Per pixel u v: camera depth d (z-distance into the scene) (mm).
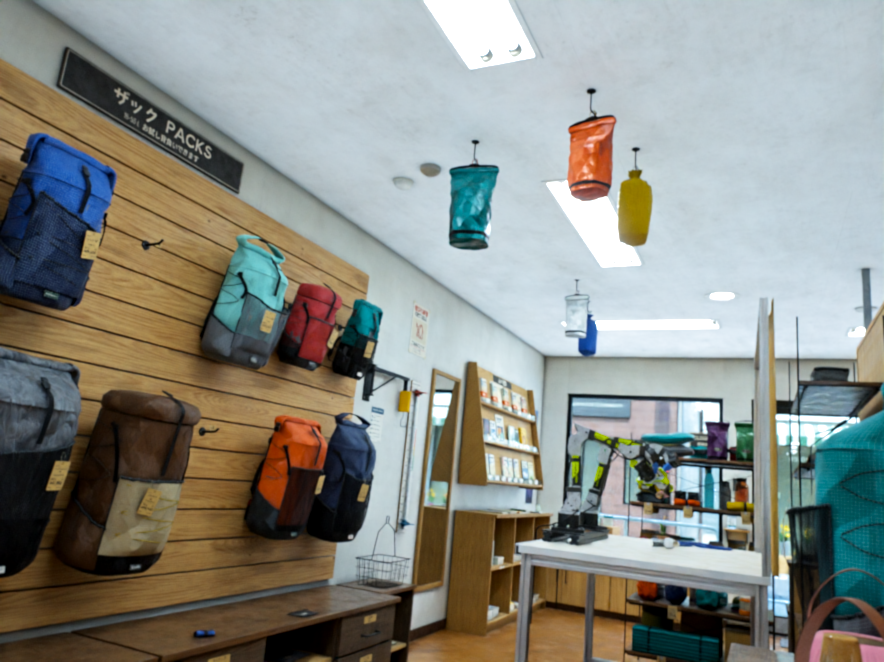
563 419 7203
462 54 2299
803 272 4085
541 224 3722
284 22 2218
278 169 3337
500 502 6148
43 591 2223
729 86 2335
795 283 4296
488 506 5879
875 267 3893
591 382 7171
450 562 5158
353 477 3424
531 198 3397
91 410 2387
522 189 3304
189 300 2800
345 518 3391
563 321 5833
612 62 2265
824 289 4359
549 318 5775
